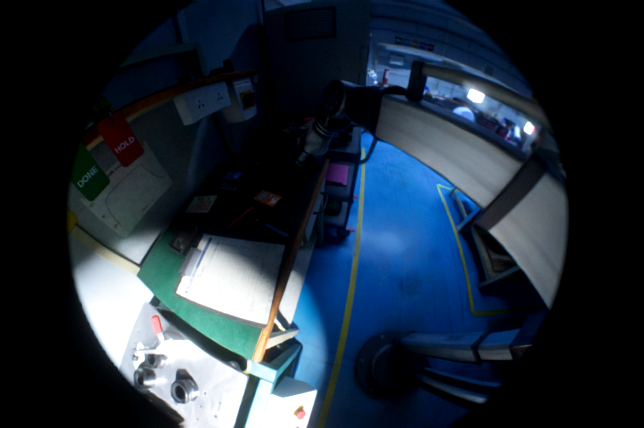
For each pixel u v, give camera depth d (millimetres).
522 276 754
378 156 2345
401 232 1404
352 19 498
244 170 667
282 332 567
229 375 245
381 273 1162
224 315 292
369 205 1645
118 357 187
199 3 206
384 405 535
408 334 730
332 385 666
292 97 1006
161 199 445
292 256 398
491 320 730
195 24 274
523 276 750
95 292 190
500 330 645
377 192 1777
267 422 221
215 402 188
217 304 306
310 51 713
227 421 157
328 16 503
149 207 397
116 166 249
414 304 971
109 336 190
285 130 307
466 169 101
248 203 531
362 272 1179
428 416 403
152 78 268
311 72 832
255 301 317
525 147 520
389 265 1200
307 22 552
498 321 701
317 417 517
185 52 298
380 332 871
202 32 329
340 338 872
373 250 1300
